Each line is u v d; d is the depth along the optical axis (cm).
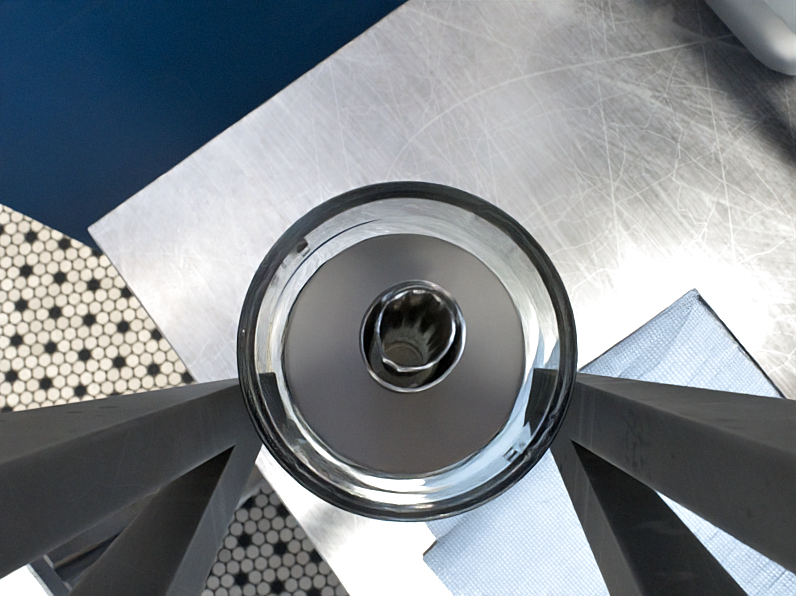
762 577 26.1
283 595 113.1
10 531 5.5
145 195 29.9
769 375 28.8
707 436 6.4
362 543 27.8
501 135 30.3
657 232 29.7
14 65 41.3
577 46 30.9
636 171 30.1
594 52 30.9
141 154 59.4
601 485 9.6
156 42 48.1
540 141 30.3
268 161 30.1
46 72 43.5
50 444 6.2
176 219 29.8
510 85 30.7
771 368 28.9
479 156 30.2
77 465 6.5
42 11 39.2
